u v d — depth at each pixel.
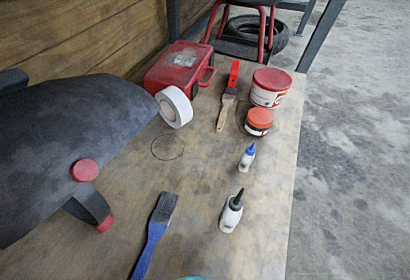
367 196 0.655
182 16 0.987
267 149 0.519
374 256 0.548
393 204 0.642
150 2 0.730
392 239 0.577
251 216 0.408
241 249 0.369
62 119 0.277
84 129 0.286
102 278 0.337
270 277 0.344
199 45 0.721
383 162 0.741
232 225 0.339
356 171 0.714
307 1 1.859
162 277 0.340
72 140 0.271
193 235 0.382
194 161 0.490
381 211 0.626
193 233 0.385
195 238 0.379
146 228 0.388
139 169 0.471
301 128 0.840
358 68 1.148
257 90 0.582
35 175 0.238
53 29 0.453
